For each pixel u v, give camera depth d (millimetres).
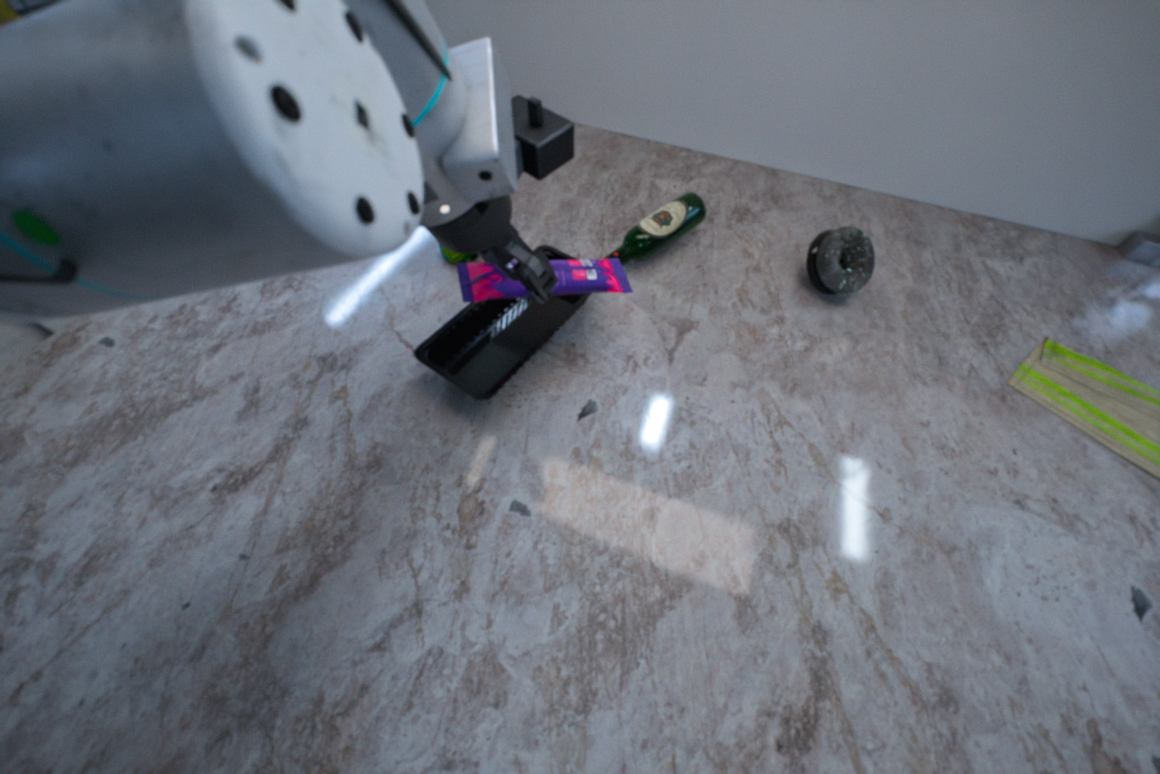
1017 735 356
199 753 327
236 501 438
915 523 456
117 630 370
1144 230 734
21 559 398
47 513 423
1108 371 580
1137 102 624
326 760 328
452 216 290
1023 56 629
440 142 243
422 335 575
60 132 124
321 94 138
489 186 265
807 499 466
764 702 361
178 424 484
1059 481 492
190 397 505
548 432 499
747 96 790
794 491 471
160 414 490
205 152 122
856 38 678
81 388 505
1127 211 722
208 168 125
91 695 344
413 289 625
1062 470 500
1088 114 651
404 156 184
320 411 502
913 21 642
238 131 118
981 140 719
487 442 488
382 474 461
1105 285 700
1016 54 630
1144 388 565
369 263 652
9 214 139
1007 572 431
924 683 374
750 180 838
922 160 770
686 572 418
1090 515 470
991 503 473
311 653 367
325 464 465
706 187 817
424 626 382
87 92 119
